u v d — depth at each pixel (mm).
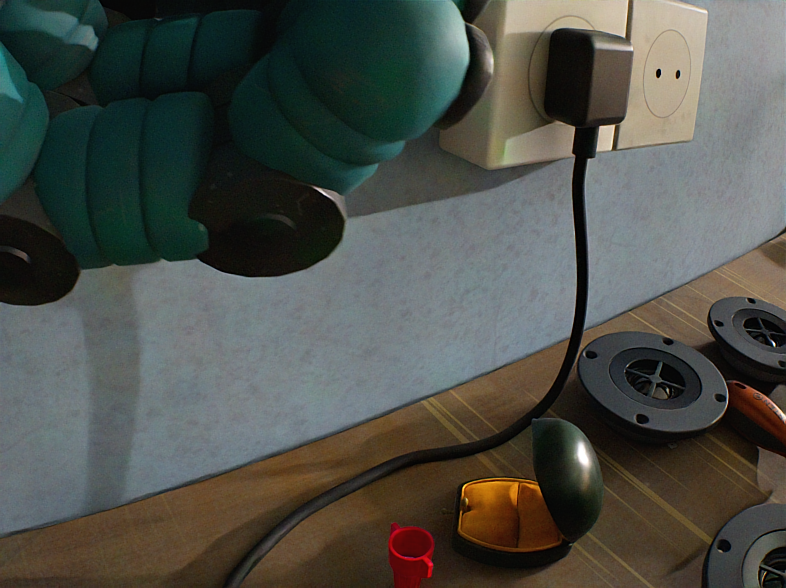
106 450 258
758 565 206
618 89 251
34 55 52
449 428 324
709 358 385
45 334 220
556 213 362
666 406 304
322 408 323
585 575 239
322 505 269
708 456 302
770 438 289
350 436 316
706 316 434
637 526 263
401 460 294
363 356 324
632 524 264
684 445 311
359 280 301
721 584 199
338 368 318
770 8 428
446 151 296
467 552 246
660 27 290
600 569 242
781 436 285
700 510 268
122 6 68
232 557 242
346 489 277
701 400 307
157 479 282
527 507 260
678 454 305
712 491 279
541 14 243
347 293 300
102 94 60
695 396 311
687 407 302
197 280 252
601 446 313
